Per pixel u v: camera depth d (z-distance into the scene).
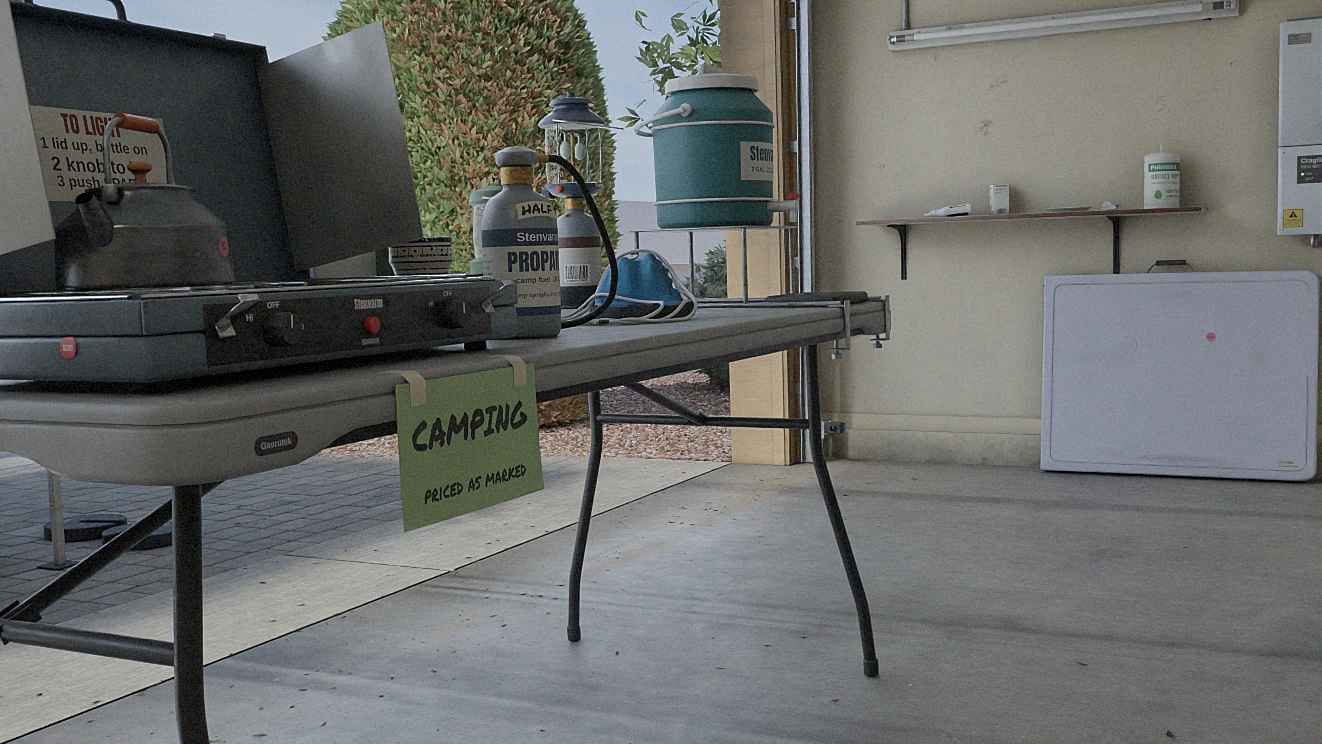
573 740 2.313
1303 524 3.860
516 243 1.658
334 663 2.806
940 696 2.480
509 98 6.123
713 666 2.704
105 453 1.011
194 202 1.213
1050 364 4.863
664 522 4.182
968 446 5.126
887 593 3.234
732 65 5.157
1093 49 4.813
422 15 6.031
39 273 1.336
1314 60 4.359
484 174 6.227
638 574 3.508
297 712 2.504
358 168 1.588
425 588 3.429
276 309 1.167
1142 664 2.630
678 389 8.338
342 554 3.865
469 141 6.048
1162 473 4.674
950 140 5.076
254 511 4.601
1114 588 3.213
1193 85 4.676
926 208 5.143
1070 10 4.835
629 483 4.923
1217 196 4.677
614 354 1.572
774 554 3.690
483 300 1.455
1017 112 4.955
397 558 3.789
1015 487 4.594
